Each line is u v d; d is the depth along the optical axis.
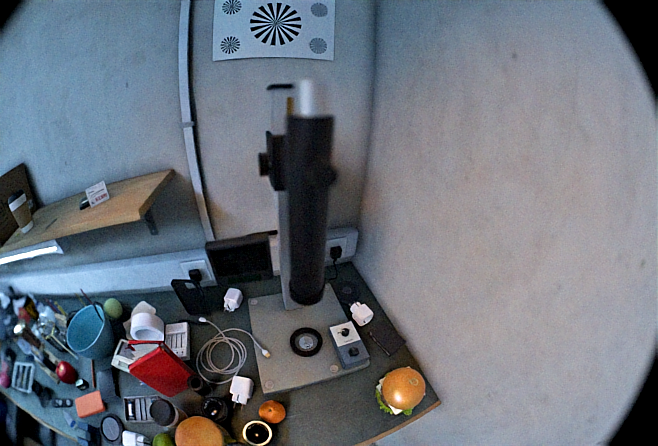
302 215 0.276
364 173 0.655
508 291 0.239
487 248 0.283
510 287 0.236
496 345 0.249
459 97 0.274
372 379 0.449
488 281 0.282
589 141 0.081
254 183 0.568
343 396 0.414
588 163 0.091
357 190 0.682
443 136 0.339
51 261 0.405
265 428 0.307
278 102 0.316
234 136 0.484
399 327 0.564
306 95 0.205
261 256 0.390
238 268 0.389
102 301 0.550
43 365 0.182
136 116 0.364
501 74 0.179
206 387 0.364
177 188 0.502
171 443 0.230
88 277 0.469
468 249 0.325
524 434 0.111
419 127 0.394
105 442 0.154
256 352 0.489
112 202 0.307
